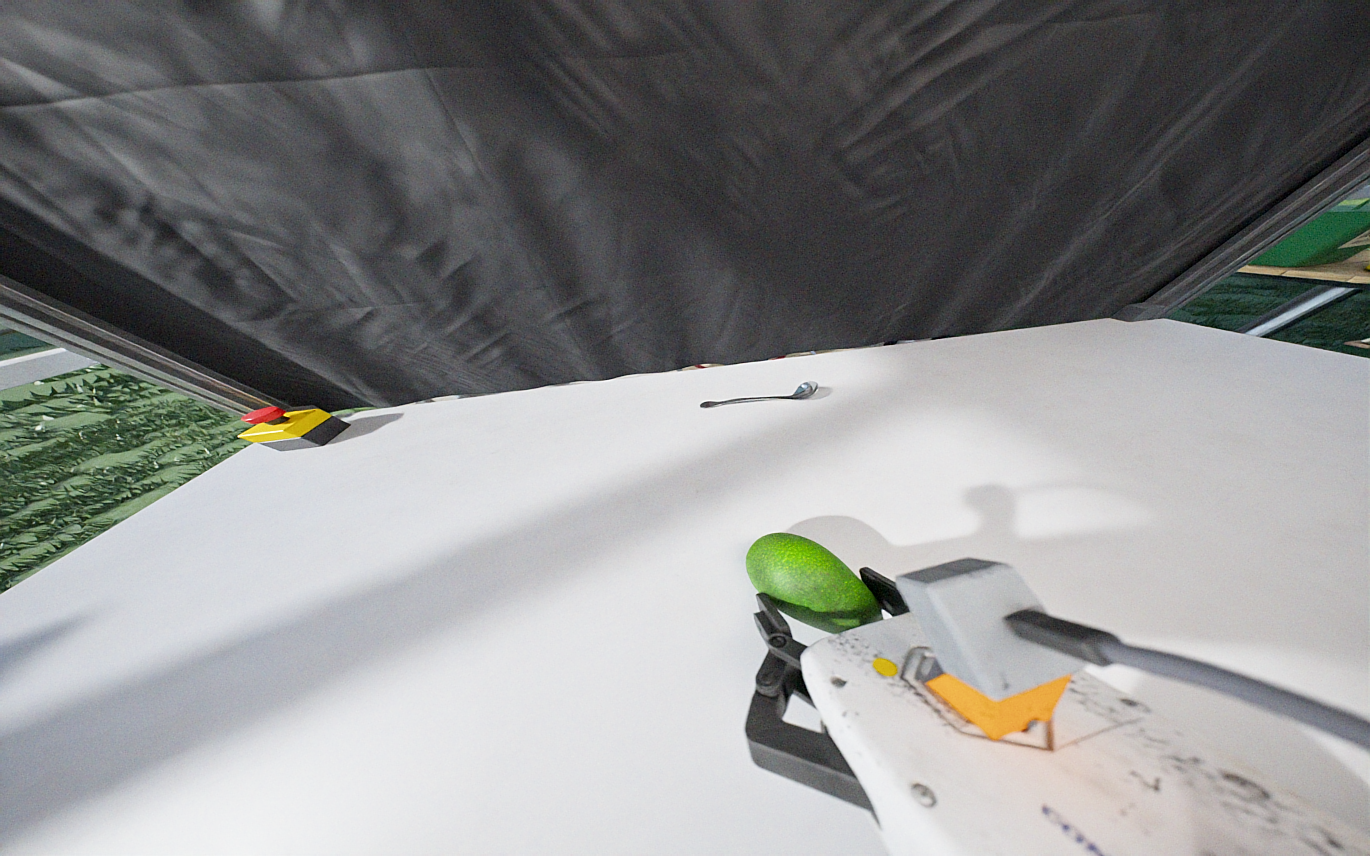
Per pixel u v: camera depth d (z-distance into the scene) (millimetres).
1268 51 292
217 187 271
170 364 387
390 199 294
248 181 268
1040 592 210
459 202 302
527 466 365
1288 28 279
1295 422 320
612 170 297
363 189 283
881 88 278
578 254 363
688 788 152
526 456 381
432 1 208
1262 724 153
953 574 89
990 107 297
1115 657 62
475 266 357
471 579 252
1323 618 185
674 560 251
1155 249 463
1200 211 419
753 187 322
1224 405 351
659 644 203
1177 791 66
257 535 311
